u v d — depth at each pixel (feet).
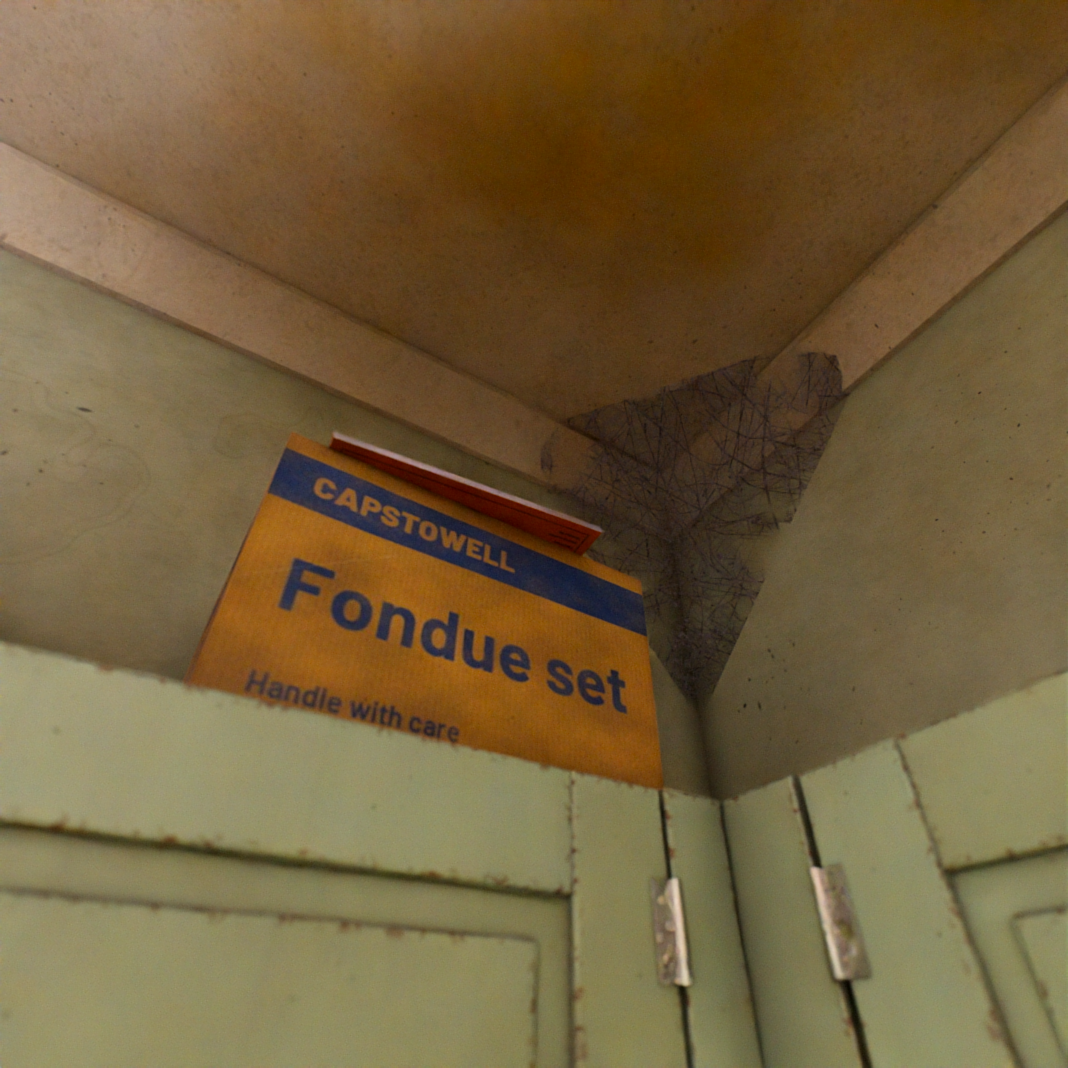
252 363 2.629
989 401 2.204
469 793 0.972
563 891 0.968
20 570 1.750
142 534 1.988
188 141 2.242
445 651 1.285
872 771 1.003
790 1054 0.964
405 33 2.012
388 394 2.892
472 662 1.308
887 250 2.547
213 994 0.690
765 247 2.542
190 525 2.090
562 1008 0.889
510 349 2.895
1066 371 2.011
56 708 0.751
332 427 2.672
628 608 1.691
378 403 2.860
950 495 2.209
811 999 0.966
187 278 2.541
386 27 2.000
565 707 1.385
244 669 1.039
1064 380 2.007
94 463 2.031
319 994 0.740
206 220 2.450
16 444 1.932
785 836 1.101
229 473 2.279
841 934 0.952
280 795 0.829
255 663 1.054
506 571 1.509
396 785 0.918
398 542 1.375
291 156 2.280
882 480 2.479
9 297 2.194
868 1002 0.892
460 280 2.641
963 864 0.852
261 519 1.208
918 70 2.094
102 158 2.282
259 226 2.469
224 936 0.722
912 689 2.087
